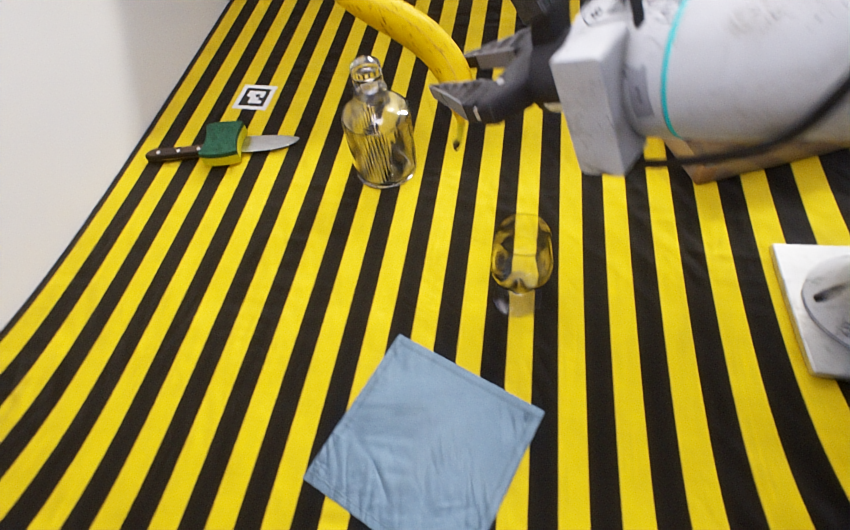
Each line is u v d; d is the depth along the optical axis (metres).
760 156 0.751
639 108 0.328
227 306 0.749
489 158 0.860
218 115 1.007
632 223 0.752
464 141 0.891
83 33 0.866
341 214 0.826
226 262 0.796
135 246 0.835
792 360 0.617
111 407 0.679
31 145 0.788
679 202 0.764
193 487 0.608
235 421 0.648
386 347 0.682
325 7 1.190
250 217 0.844
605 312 0.676
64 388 0.703
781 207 0.739
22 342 0.753
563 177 0.818
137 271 0.805
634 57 0.315
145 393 0.684
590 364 0.638
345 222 0.816
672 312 0.666
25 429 0.677
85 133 0.871
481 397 0.628
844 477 0.551
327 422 0.633
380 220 0.810
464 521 0.554
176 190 0.900
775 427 0.578
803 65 0.262
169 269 0.800
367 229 0.803
